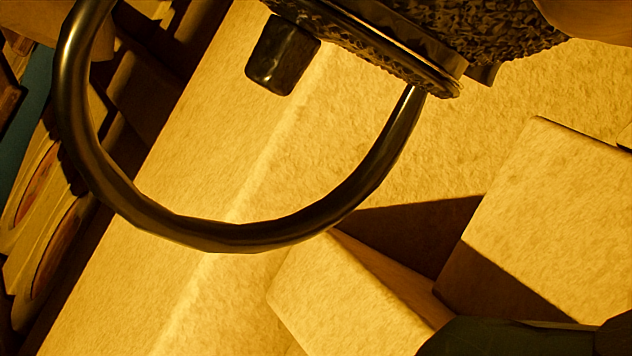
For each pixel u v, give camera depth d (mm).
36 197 1464
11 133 1128
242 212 641
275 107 655
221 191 667
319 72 637
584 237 512
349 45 321
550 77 661
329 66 637
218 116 735
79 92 295
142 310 688
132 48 1232
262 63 326
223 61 779
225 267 644
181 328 644
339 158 646
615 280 482
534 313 517
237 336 651
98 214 1179
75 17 289
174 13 1327
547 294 515
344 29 292
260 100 682
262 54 327
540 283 523
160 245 715
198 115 771
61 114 297
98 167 308
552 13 179
